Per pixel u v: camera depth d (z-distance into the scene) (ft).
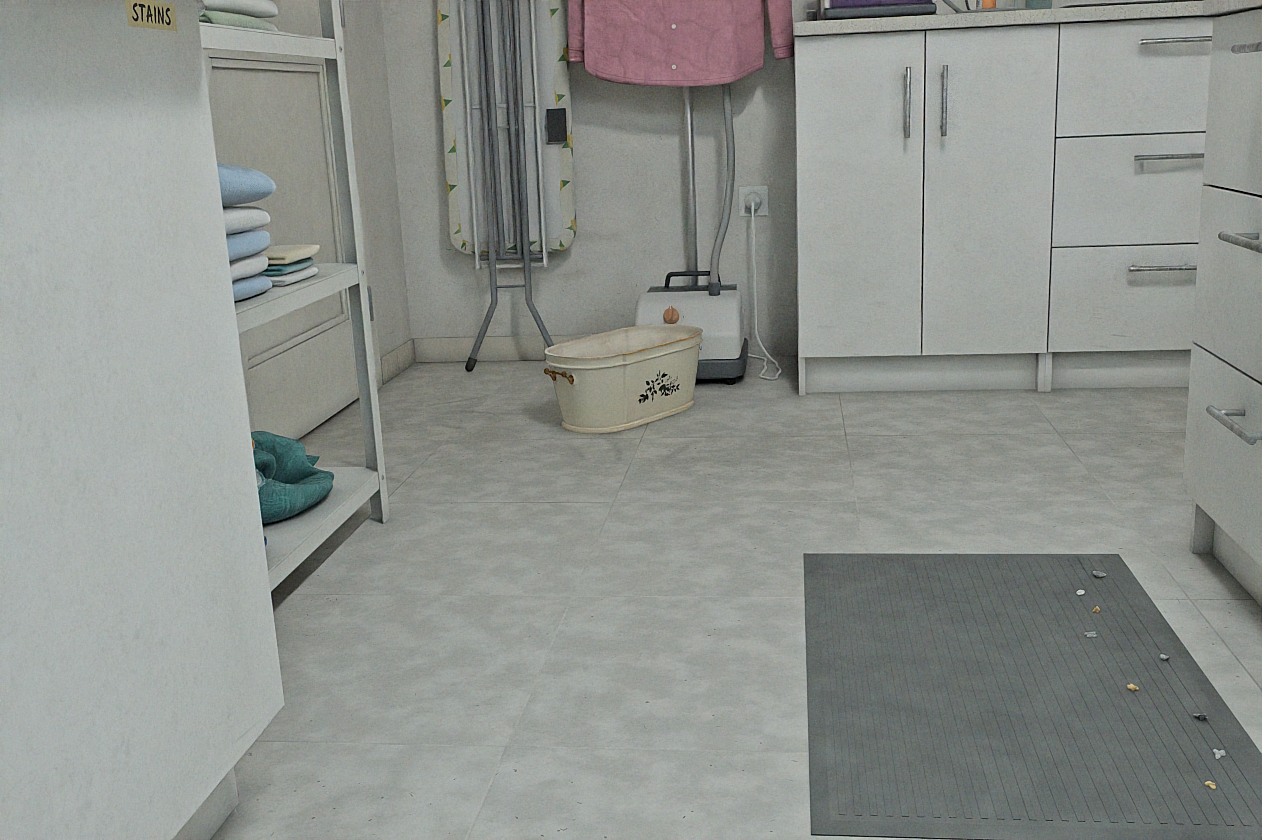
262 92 8.917
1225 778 4.303
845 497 7.539
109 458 3.241
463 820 4.287
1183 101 9.202
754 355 11.689
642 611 5.983
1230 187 5.604
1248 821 4.046
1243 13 5.414
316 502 6.685
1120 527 6.823
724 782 4.452
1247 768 4.359
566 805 4.351
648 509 7.480
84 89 3.149
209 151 3.821
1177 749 4.503
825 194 9.677
